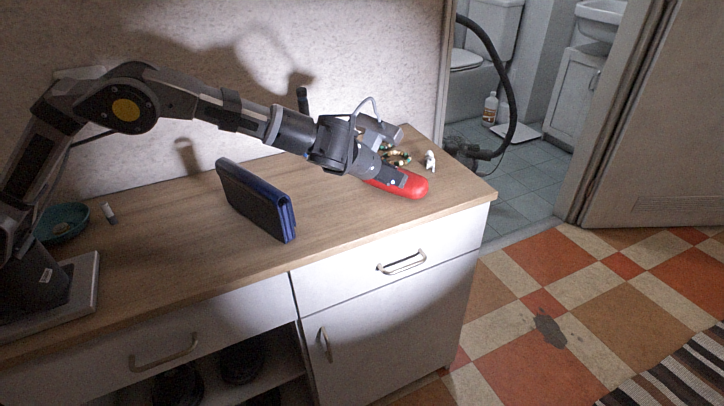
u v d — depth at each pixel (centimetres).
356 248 68.4
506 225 180.6
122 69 42.6
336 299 74.2
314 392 94.1
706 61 128.5
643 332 132.5
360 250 69.2
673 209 168.9
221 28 71.9
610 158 154.5
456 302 96.9
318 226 69.2
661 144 148.6
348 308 77.7
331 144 52.0
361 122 64.0
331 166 52.8
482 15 248.1
